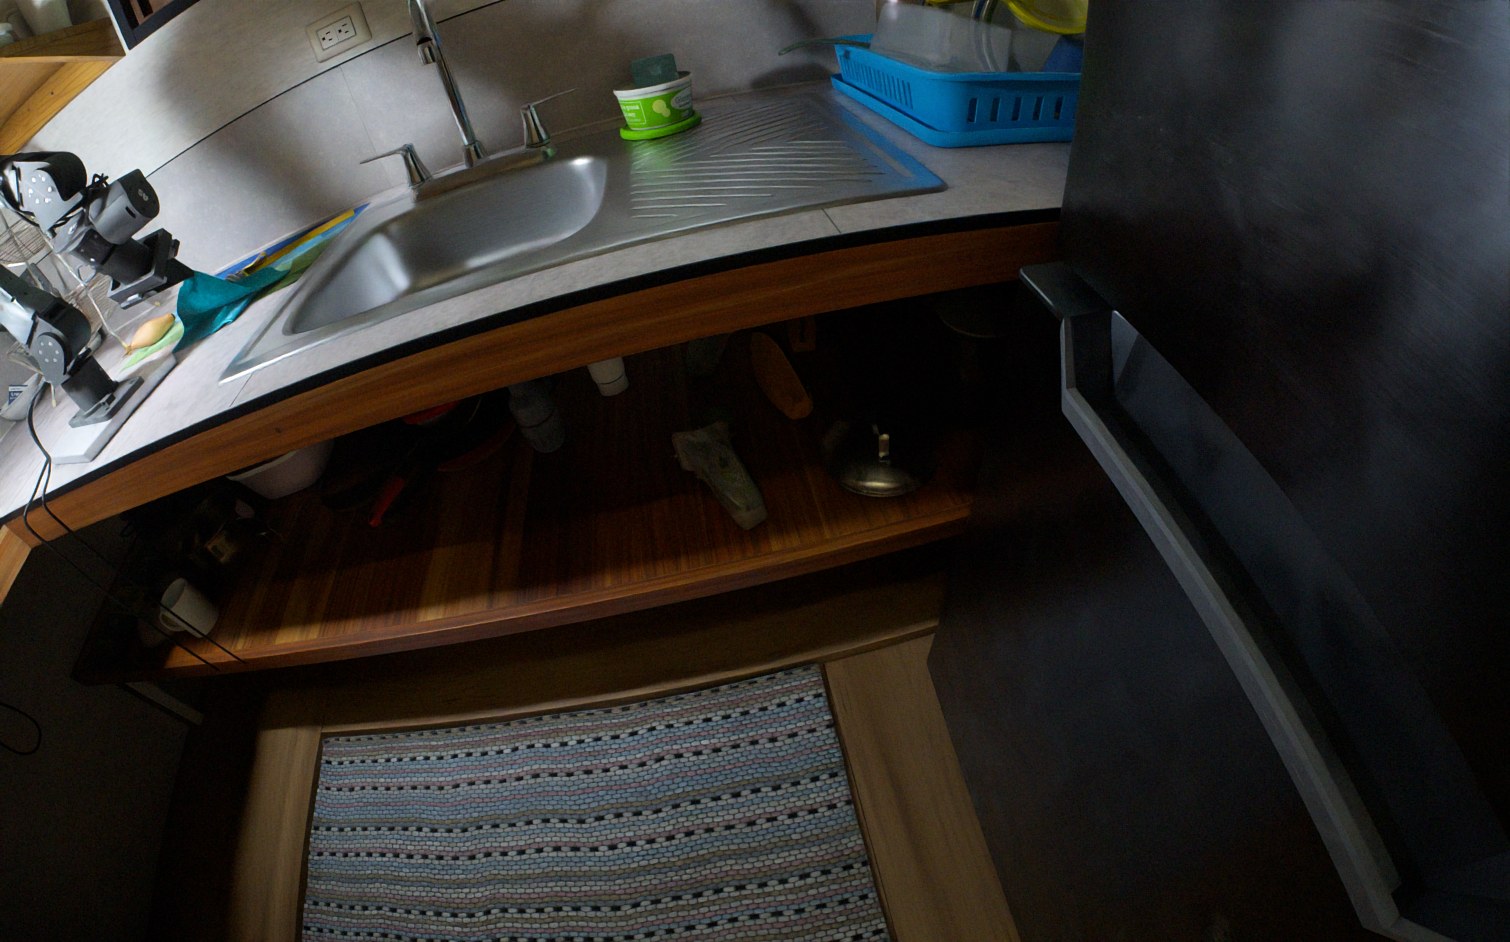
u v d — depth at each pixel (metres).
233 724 1.011
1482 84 0.079
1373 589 0.176
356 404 0.436
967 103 0.531
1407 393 0.149
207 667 0.722
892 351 1.047
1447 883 0.119
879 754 0.947
